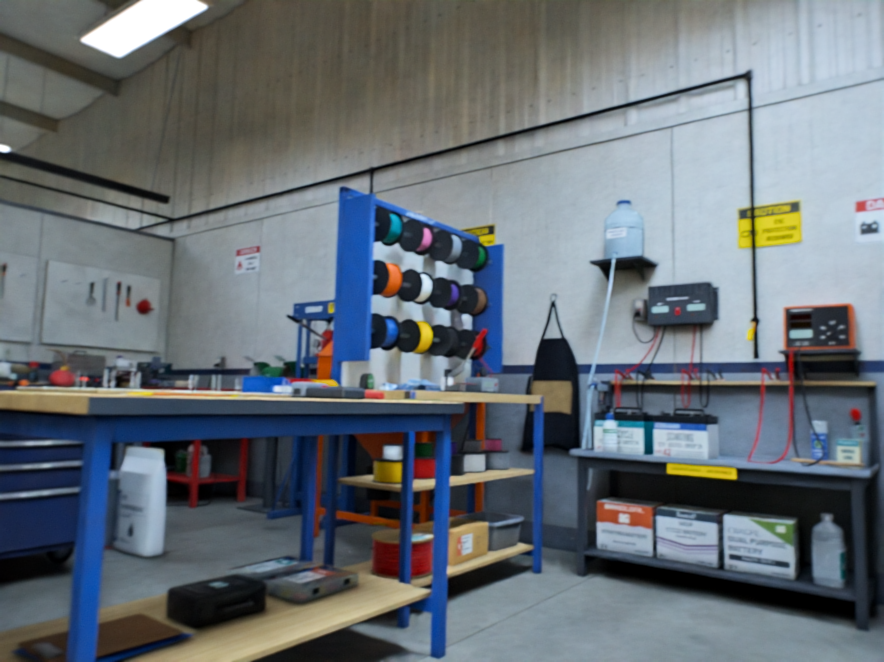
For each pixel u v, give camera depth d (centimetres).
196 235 651.2
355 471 459.3
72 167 834.4
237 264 606.0
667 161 374.6
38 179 890.9
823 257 323.3
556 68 424.6
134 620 183.9
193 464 505.8
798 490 320.0
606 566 354.2
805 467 275.4
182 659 164.5
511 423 418.6
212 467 599.4
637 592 306.6
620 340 380.9
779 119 341.4
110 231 622.8
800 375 303.0
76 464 302.5
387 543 271.0
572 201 408.0
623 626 259.2
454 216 461.8
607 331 386.2
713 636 250.5
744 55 354.2
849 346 298.4
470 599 289.5
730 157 354.2
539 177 423.8
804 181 331.6
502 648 233.0
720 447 343.1
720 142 358.1
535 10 439.2
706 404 333.8
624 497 370.7
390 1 521.2
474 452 324.8
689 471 302.9
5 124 862.9
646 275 375.5
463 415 410.8
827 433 315.1
